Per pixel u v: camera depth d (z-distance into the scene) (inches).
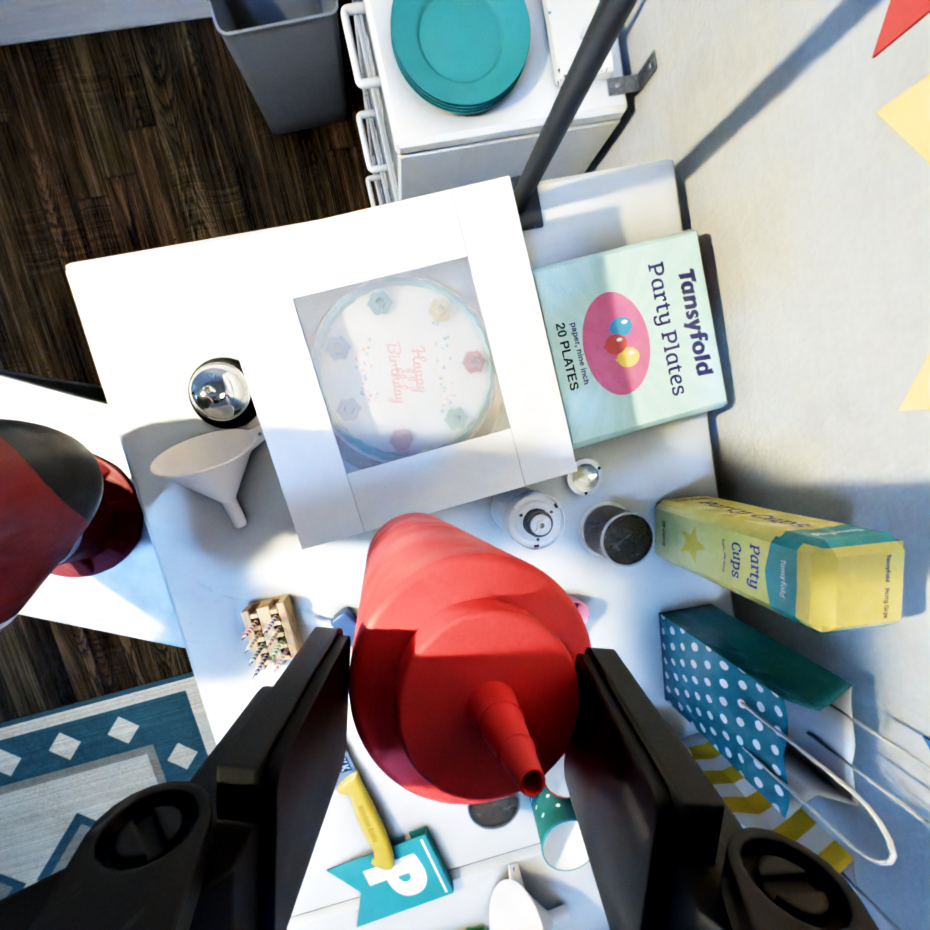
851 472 17.33
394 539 6.19
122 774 51.34
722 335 22.27
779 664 19.08
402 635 3.53
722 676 19.65
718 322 22.34
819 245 16.57
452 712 3.18
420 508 17.05
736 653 20.23
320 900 24.04
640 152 25.23
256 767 2.08
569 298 20.17
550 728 3.30
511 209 16.14
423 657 3.15
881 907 20.60
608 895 2.61
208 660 21.89
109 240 45.02
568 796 20.94
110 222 44.85
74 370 46.06
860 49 13.96
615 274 20.27
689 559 20.51
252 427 20.85
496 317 16.52
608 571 23.62
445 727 3.17
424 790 3.56
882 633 17.56
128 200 44.79
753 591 16.80
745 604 25.12
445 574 3.61
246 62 36.03
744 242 19.77
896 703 17.65
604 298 20.34
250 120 45.13
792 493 20.27
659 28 21.80
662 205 21.69
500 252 16.27
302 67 37.96
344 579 22.15
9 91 42.66
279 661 19.99
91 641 49.38
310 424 16.25
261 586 21.75
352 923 24.41
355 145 46.44
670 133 22.65
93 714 50.19
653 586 24.00
